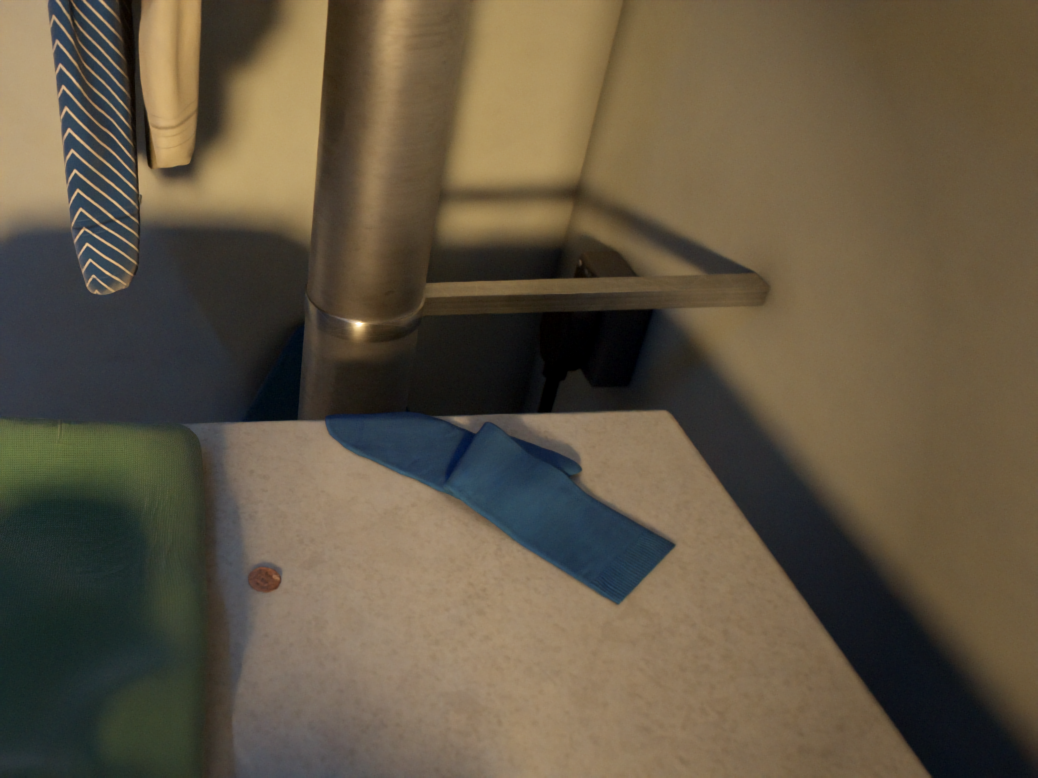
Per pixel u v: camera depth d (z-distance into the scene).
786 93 0.807
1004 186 0.601
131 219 0.700
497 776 0.484
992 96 0.608
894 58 0.688
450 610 0.570
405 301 0.800
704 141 0.929
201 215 1.231
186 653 0.503
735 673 0.529
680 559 0.597
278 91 1.138
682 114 0.967
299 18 1.089
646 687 0.524
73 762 0.452
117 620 0.546
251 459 0.684
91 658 0.527
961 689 0.646
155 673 0.491
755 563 0.593
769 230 0.834
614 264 1.086
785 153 0.810
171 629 0.524
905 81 0.678
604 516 0.626
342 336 0.818
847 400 0.745
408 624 0.563
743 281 0.842
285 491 0.657
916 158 0.670
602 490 0.649
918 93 0.667
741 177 0.872
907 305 0.683
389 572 0.595
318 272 0.811
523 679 0.530
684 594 0.575
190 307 1.312
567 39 1.107
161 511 0.600
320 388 0.867
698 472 0.661
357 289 0.790
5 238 1.247
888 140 0.696
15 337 1.337
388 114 0.701
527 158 1.191
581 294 0.836
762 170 0.842
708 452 0.939
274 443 0.698
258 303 1.310
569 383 1.256
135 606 0.550
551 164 1.197
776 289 0.827
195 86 0.631
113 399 1.403
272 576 0.593
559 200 1.225
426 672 0.535
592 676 0.530
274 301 1.308
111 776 0.441
